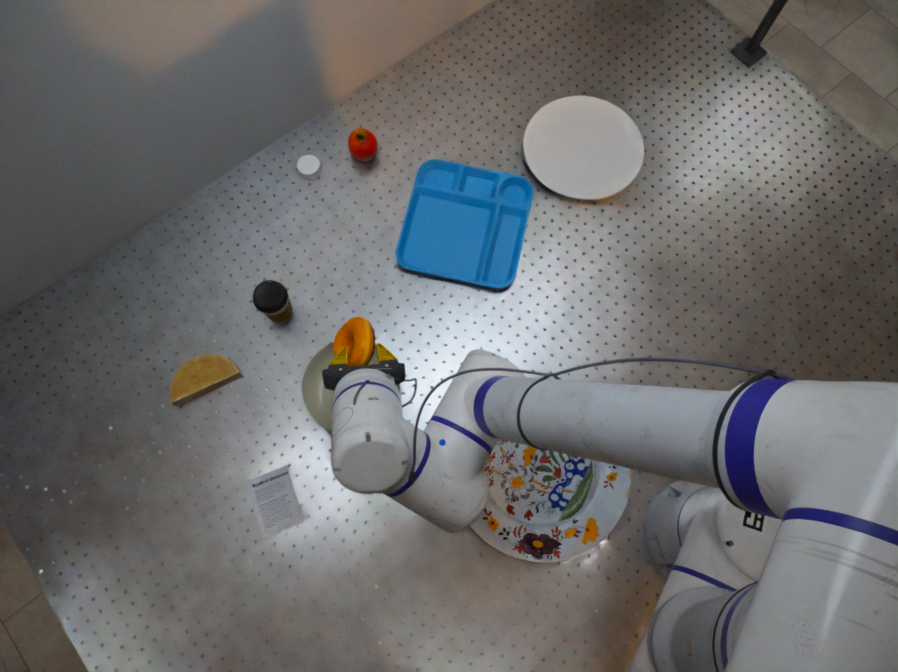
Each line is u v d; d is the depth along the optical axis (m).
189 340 1.302
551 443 0.739
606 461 0.675
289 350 1.296
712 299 1.334
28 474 1.217
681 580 0.947
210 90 1.215
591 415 0.667
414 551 1.177
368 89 1.494
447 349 1.298
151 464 1.224
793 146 1.450
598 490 1.183
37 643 1.780
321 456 1.230
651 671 0.897
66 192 1.178
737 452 0.497
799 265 1.359
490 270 1.350
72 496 1.205
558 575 1.165
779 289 1.341
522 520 1.179
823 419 0.447
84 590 1.154
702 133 1.460
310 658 1.121
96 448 1.233
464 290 1.338
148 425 1.247
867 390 0.444
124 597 1.151
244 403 1.262
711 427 0.526
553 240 1.375
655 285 1.343
